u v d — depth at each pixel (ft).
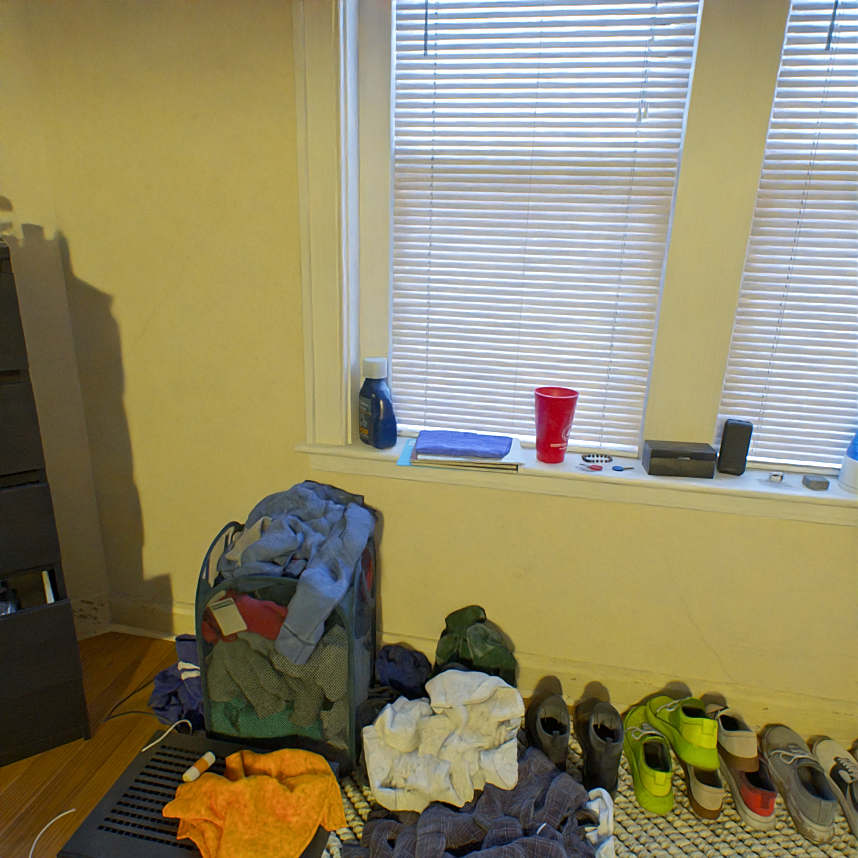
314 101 4.781
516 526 5.572
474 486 5.477
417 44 4.897
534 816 4.251
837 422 5.113
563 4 4.621
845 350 4.958
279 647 4.436
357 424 5.781
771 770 5.145
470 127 4.988
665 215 4.926
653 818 4.769
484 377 5.571
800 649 5.402
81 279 5.675
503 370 5.524
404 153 5.142
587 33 4.650
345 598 4.557
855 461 4.851
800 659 5.429
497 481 5.424
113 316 5.724
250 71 4.866
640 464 5.361
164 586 6.543
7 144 5.226
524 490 5.390
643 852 4.500
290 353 5.498
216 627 4.641
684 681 5.664
